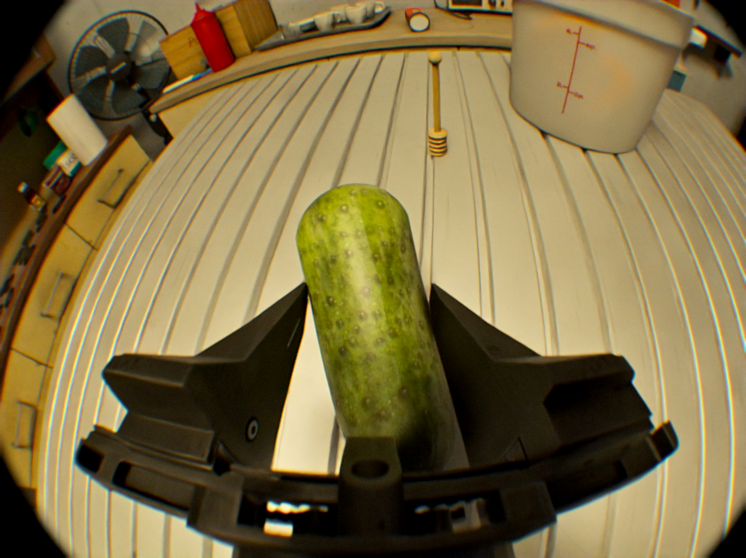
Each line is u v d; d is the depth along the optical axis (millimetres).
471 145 310
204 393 51
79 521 121
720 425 113
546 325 199
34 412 337
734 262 173
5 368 273
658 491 114
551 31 190
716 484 90
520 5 201
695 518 85
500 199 248
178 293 248
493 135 298
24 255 415
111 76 566
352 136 341
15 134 366
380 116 344
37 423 336
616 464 54
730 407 116
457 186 263
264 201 291
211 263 260
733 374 127
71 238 518
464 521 133
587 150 274
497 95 349
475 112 326
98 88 581
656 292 181
